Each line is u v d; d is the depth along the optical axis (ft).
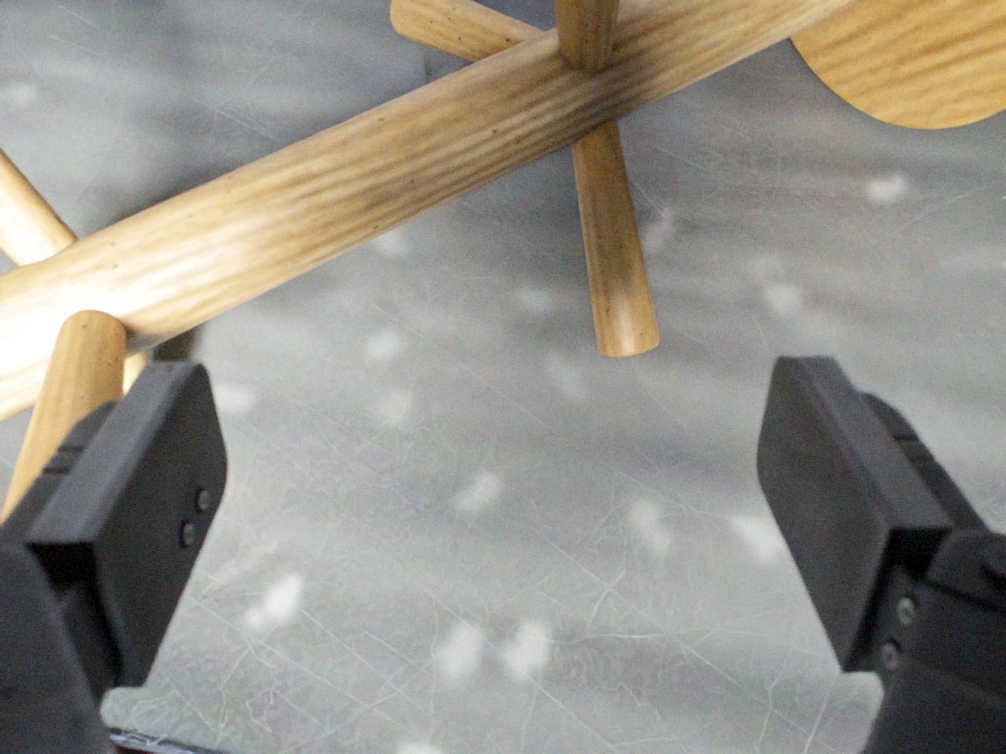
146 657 0.302
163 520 0.319
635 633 0.892
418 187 0.783
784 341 1.032
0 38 1.338
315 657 0.899
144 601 0.301
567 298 1.075
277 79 1.267
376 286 1.098
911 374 1.004
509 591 0.918
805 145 1.161
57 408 0.590
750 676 0.868
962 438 0.966
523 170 1.168
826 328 1.037
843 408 0.328
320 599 0.925
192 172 1.198
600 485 0.965
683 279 1.078
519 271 1.096
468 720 0.864
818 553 0.328
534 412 1.009
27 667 0.217
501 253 1.110
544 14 1.297
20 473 0.545
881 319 1.038
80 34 1.332
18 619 0.230
